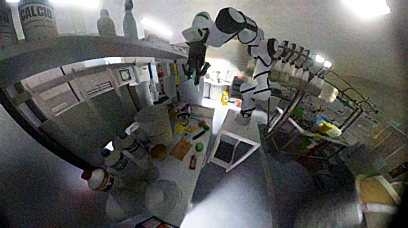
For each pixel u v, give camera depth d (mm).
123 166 251
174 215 185
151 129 332
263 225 332
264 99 423
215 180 931
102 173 161
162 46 317
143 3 471
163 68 917
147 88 439
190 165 368
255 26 161
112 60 1335
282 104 2285
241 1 459
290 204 384
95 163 196
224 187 835
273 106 2555
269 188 683
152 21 1021
